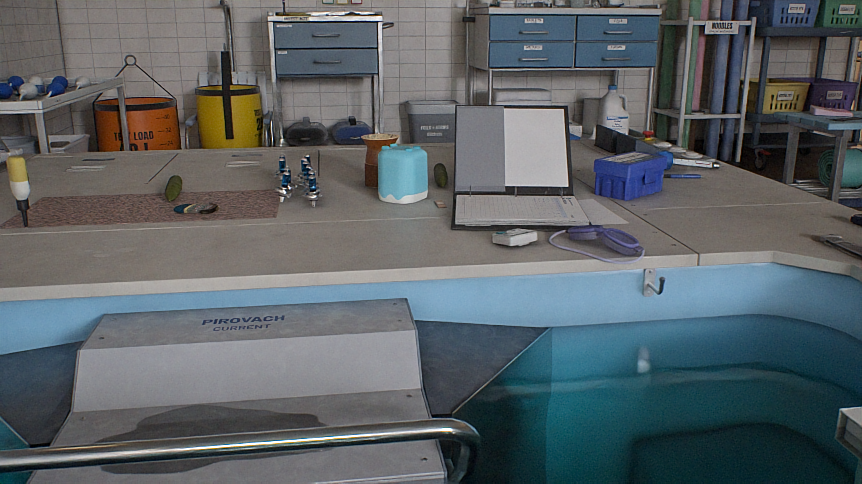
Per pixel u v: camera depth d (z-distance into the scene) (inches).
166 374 43.42
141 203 68.68
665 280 52.17
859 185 121.70
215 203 68.65
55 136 133.53
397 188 68.19
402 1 165.46
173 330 46.33
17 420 41.34
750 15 168.56
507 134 75.10
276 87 149.87
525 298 53.48
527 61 151.08
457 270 51.54
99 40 158.25
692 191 73.74
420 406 42.59
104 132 140.32
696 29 160.59
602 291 54.26
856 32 162.00
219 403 42.86
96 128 142.96
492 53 149.54
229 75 148.59
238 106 149.09
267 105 167.56
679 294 55.32
